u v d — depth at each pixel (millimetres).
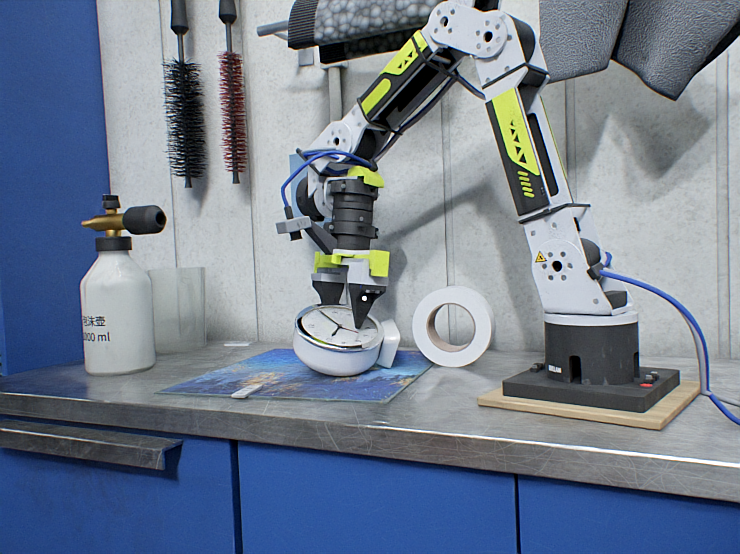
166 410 732
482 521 590
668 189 887
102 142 1333
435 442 589
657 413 590
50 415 818
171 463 754
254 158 1185
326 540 666
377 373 851
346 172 893
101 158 1330
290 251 1165
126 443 741
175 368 966
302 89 1131
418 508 618
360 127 837
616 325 640
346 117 851
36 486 862
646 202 900
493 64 707
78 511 829
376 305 1095
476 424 608
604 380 642
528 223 693
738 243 855
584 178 934
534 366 716
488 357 945
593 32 777
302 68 1128
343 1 916
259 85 1170
